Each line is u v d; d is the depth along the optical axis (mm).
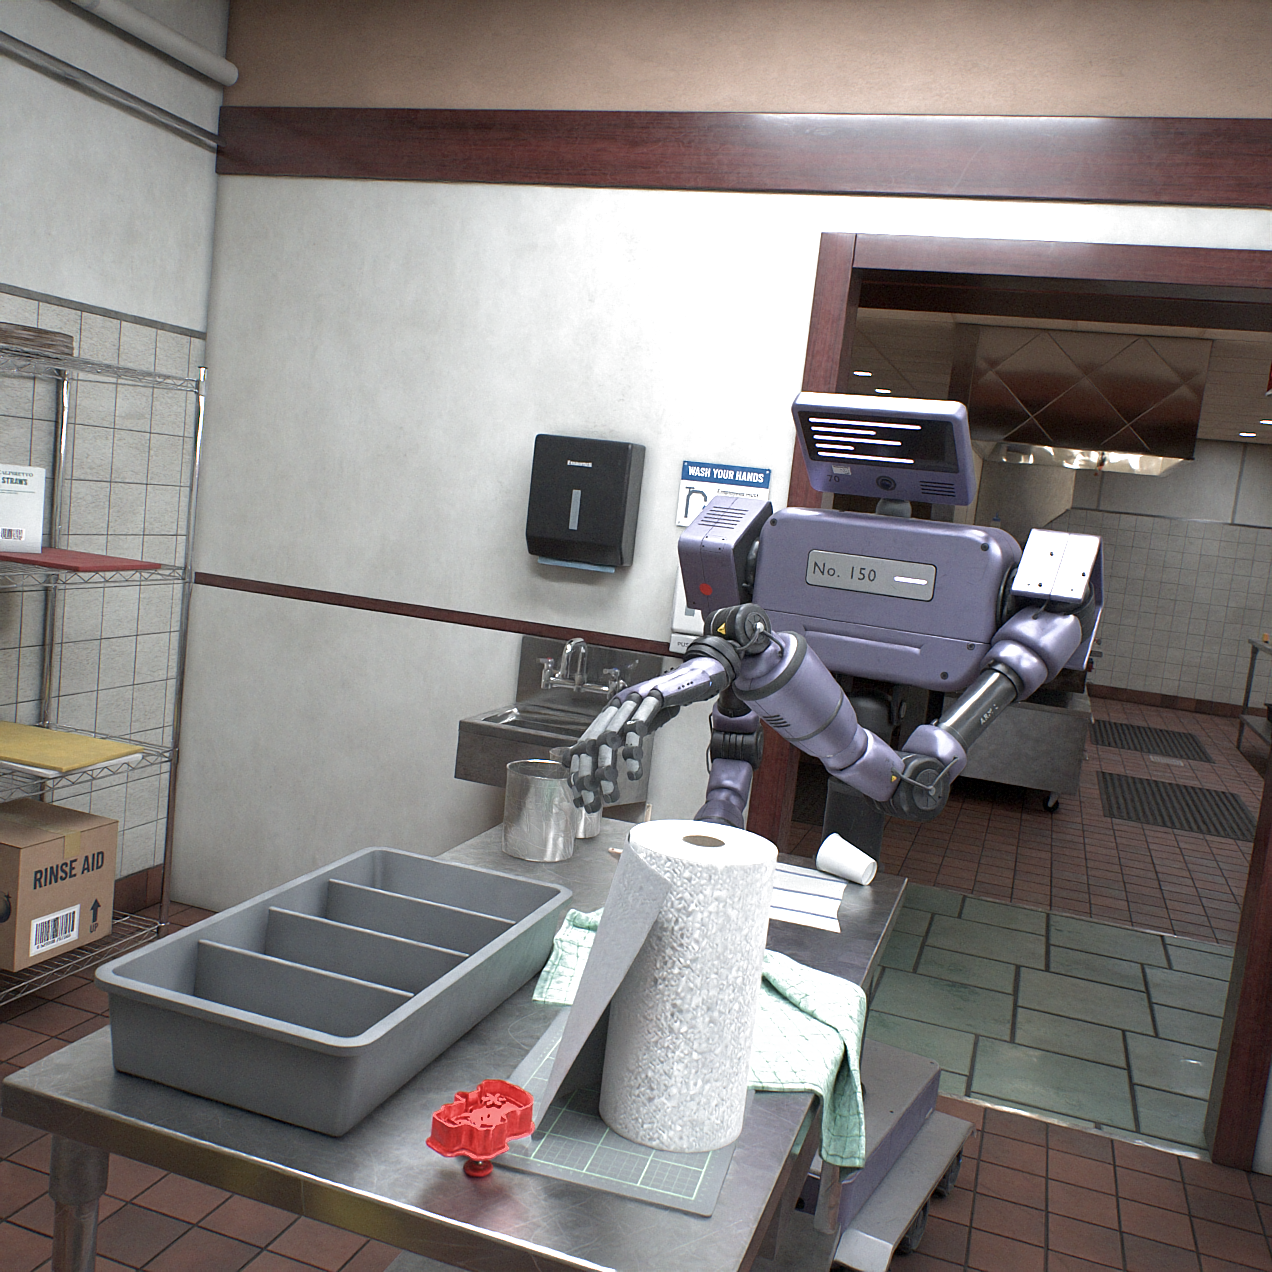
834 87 3286
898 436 2385
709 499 3474
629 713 1835
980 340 6900
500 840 2132
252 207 3882
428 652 3801
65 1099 1156
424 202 3693
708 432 3468
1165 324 4951
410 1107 1209
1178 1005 4257
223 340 3952
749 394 3423
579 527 3470
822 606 2556
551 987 1524
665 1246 1031
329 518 3877
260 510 3955
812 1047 1430
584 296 3555
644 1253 1018
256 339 3913
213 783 4091
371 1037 1124
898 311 6741
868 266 3284
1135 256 3076
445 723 3800
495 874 1625
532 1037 1390
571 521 3475
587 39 3492
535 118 3547
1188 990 4414
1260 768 9360
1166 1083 3621
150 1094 1179
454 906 1640
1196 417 6580
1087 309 4819
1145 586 12339
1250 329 4854
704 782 3548
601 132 3487
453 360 3701
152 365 3760
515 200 3601
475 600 3737
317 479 3880
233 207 3904
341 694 3910
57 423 3441
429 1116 1196
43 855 3069
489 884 1626
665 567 3538
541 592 3666
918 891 5243
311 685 3943
